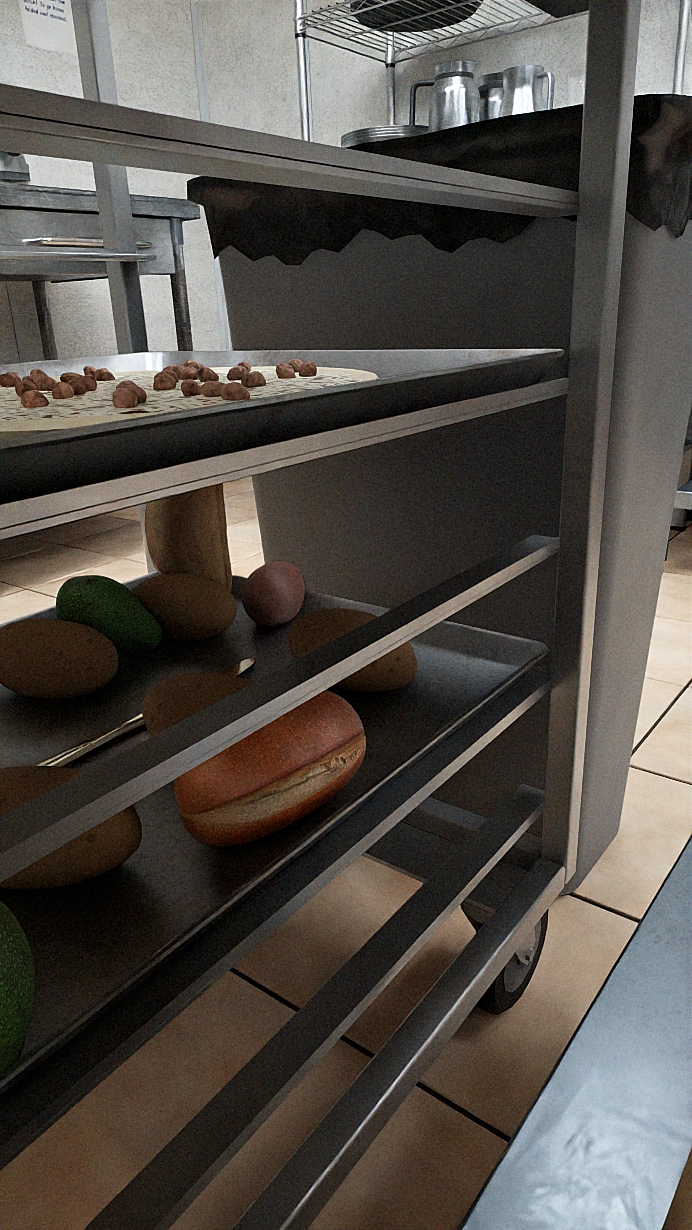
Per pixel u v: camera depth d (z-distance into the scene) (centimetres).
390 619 48.4
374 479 85.0
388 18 221.0
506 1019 76.7
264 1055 47.4
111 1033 35.3
